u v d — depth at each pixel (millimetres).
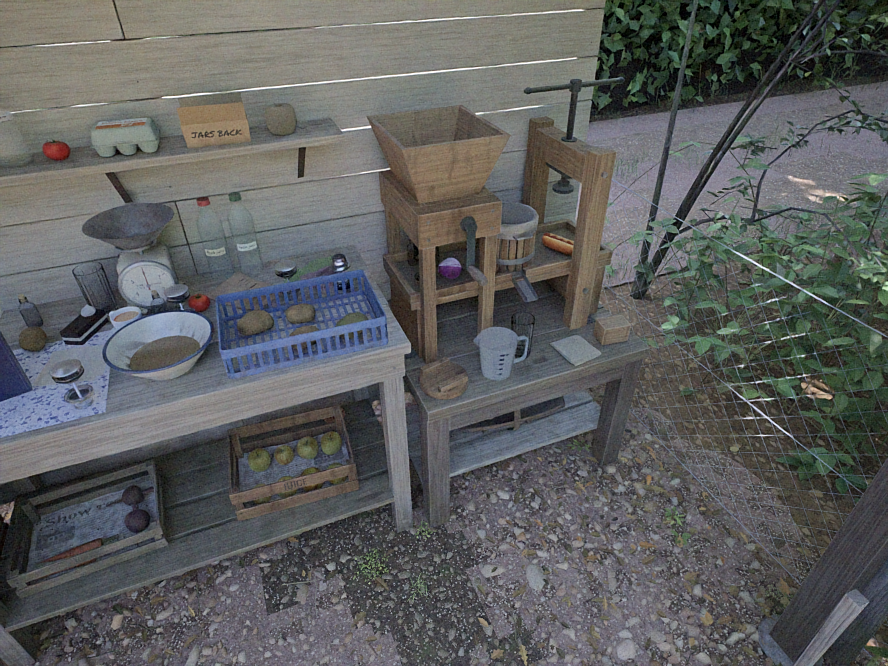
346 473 1873
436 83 1807
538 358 1888
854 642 1601
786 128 5500
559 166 1839
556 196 2236
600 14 1892
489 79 1867
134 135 1438
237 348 1372
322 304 1690
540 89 1673
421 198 1597
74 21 1380
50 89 1436
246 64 1573
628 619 1785
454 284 1788
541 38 1859
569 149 1765
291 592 1863
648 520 2074
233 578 1906
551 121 1923
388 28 1663
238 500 1784
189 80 1541
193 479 1986
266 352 1498
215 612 1806
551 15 1829
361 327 1467
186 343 1484
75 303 1702
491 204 1616
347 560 1955
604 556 1964
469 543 2007
